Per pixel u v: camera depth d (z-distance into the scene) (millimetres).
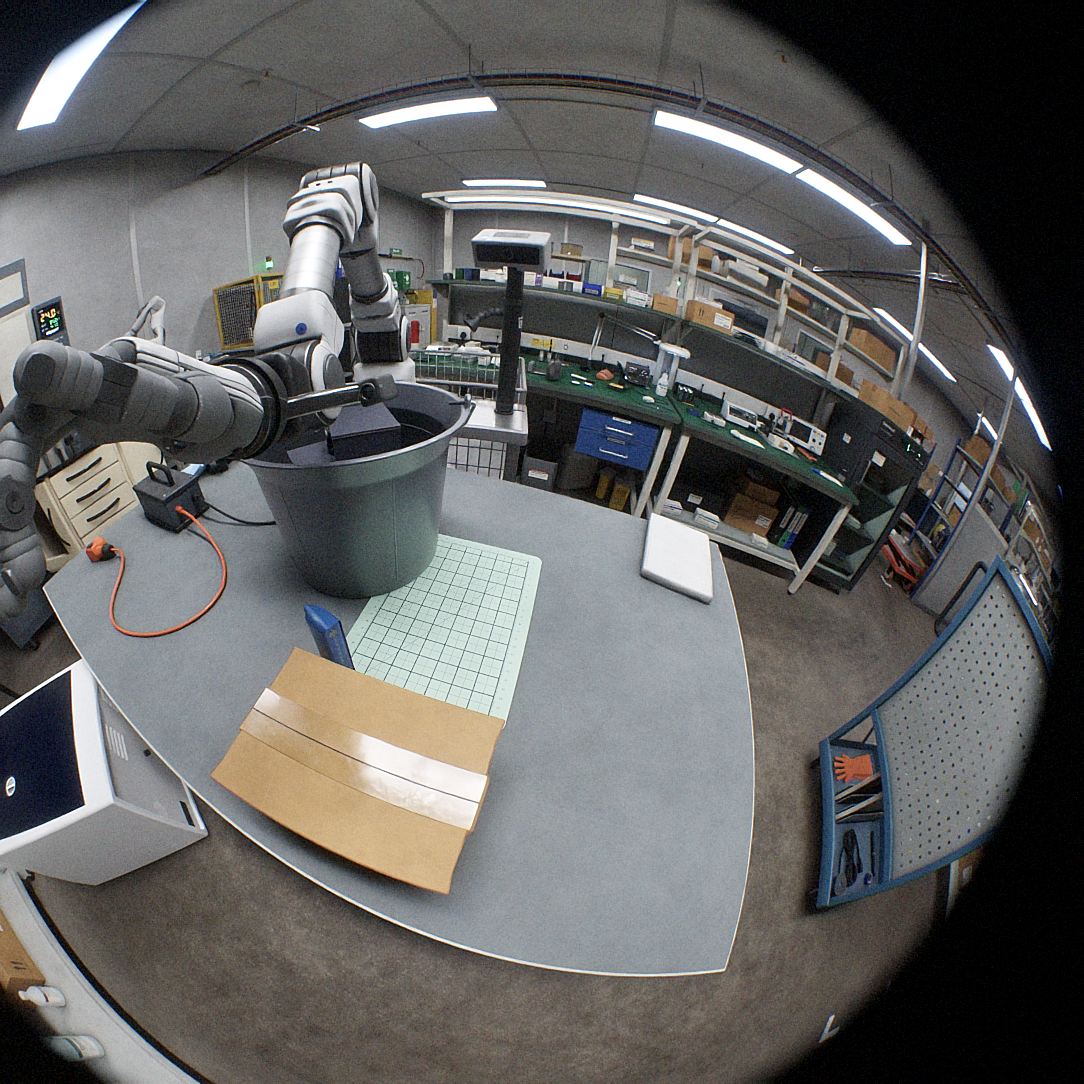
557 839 265
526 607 488
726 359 1516
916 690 339
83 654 380
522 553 573
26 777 367
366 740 248
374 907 216
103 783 451
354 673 292
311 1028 313
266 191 2168
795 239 1560
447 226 1648
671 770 303
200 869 651
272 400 182
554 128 1485
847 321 822
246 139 1374
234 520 639
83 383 52
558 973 474
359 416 439
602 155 1795
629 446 1544
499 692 392
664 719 352
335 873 239
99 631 417
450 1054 275
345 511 381
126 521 645
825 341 3077
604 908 202
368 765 233
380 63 697
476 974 498
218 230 2030
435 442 354
